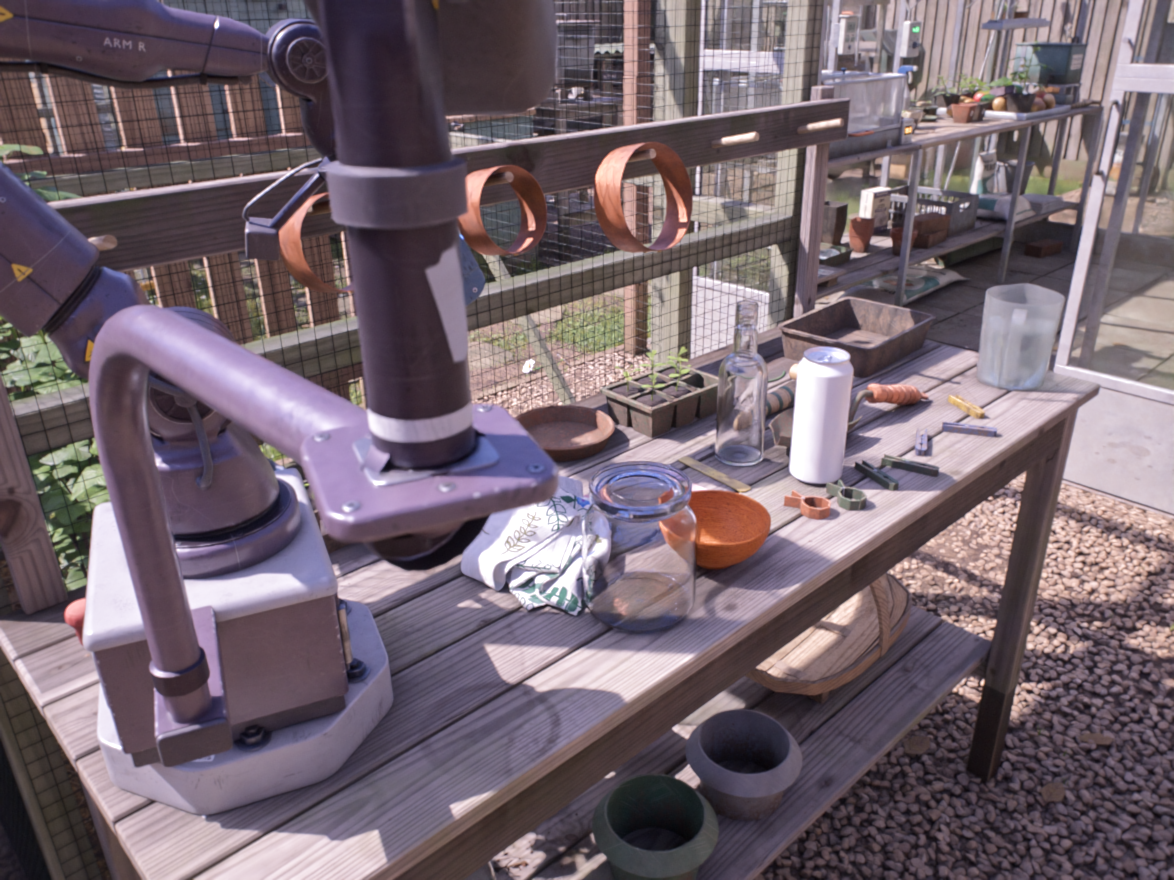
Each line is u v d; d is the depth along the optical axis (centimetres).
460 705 82.8
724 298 365.3
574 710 82.0
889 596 173.5
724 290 363.6
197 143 253.5
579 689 84.5
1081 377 274.8
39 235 60.1
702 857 121.5
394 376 24.2
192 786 70.6
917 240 442.7
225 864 67.8
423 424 24.8
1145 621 224.2
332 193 22.7
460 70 26.5
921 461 124.9
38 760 105.4
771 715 156.3
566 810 138.5
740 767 145.8
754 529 104.1
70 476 135.8
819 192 169.8
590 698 83.4
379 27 20.8
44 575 95.7
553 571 97.8
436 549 28.7
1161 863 162.0
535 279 136.4
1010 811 174.5
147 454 49.3
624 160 121.0
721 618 93.9
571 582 96.2
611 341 415.0
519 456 26.4
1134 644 217.1
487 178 110.5
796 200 172.8
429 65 22.0
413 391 24.4
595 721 80.7
